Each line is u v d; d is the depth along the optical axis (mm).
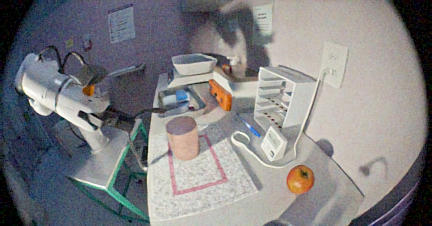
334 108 287
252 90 508
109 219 746
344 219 141
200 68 731
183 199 253
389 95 97
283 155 347
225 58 969
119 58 975
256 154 359
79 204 747
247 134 432
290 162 317
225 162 338
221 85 580
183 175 306
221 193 265
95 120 167
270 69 369
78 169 374
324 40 249
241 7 565
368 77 152
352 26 138
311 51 312
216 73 607
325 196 214
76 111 142
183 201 249
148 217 592
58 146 1056
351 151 235
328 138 323
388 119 108
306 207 208
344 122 257
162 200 248
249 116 521
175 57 1087
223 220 216
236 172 310
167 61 1171
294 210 210
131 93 1211
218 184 285
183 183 287
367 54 132
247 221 210
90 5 514
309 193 235
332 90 281
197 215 226
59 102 119
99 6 577
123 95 1187
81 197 828
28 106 776
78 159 421
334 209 176
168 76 985
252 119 503
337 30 191
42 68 81
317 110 354
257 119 493
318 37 264
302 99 307
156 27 947
